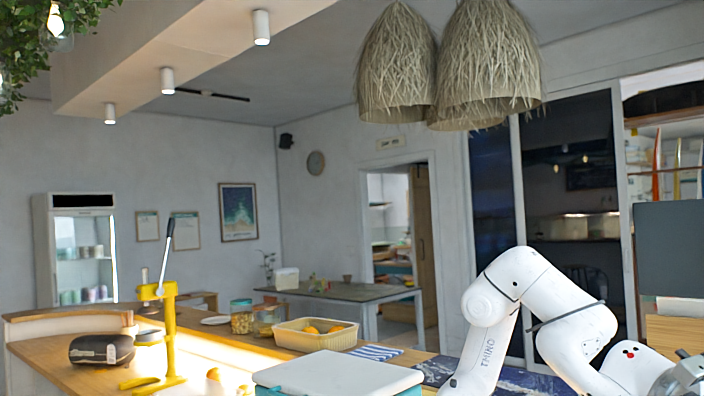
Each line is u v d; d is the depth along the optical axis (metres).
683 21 3.276
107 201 4.482
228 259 5.990
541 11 3.286
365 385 1.058
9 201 4.416
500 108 2.427
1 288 4.342
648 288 0.861
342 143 5.667
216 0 1.871
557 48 3.873
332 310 5.897
